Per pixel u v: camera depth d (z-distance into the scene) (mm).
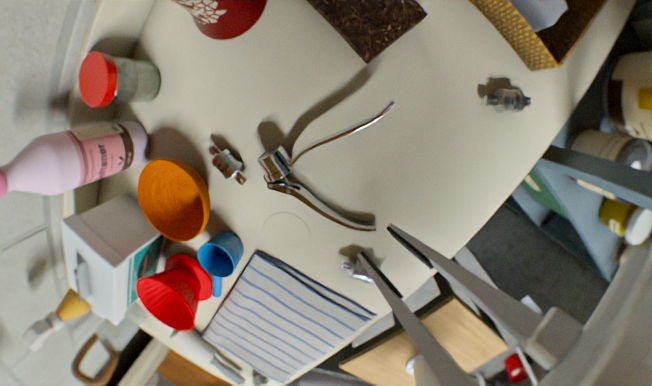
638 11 170
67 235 231
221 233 335
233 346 442
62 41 166
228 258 360
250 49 255
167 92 281
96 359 673
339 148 287
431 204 299
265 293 374
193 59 263
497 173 275
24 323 257
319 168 298
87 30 182
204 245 317
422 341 71
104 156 228
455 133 265
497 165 271
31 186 148
